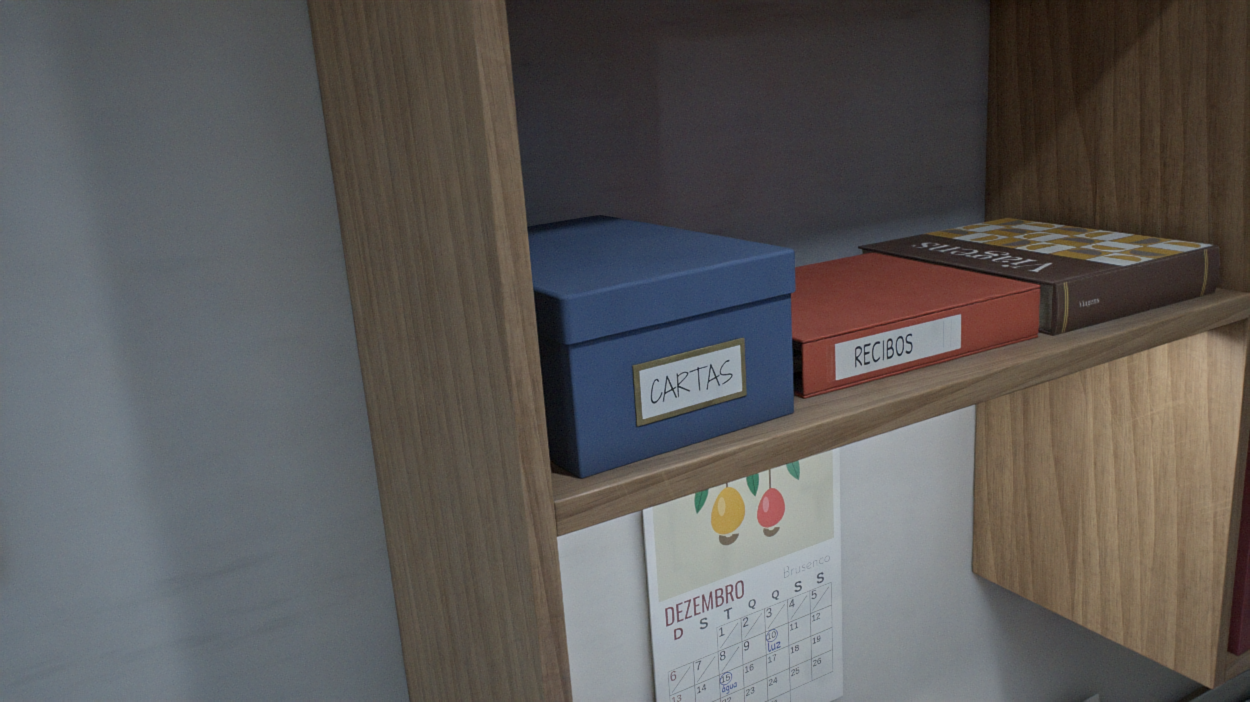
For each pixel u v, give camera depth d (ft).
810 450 2.195
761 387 2.190
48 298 2.282
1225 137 2.916
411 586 2.661
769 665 3.606
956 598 4.101
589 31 2.778
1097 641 4.674
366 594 2.812
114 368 2.379
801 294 2.710
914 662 4.050
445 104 1.801
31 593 2.387
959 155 3.574
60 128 2.228
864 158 3.359
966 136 3.572
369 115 2.182
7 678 2.398
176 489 2.504
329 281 2.588
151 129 2.317
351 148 2.344
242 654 2.671
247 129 2.419
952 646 4.150
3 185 2.197
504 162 1.705
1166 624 3.392
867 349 2.396
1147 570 3.414
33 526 2.361
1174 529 3.298
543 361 2.019
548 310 1.933
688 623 3.378
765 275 2.122
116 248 2.330
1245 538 3.232
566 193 2.842
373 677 2.874
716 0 2.958
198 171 2.384
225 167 2.411
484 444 1.975
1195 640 3.313
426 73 1.850
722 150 3.073
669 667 3.376
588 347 1.938
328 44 2.336
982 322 2.559
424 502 2.405
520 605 1.981
